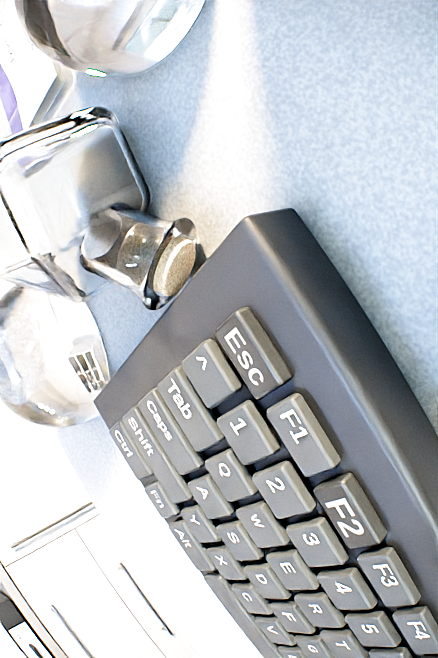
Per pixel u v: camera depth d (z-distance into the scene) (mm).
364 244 111
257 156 124
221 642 235
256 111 119
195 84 129
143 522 242
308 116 109
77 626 1124
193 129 136
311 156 113
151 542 244
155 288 137
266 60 111
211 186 139
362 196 107
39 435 1341
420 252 101
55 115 185
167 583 252
